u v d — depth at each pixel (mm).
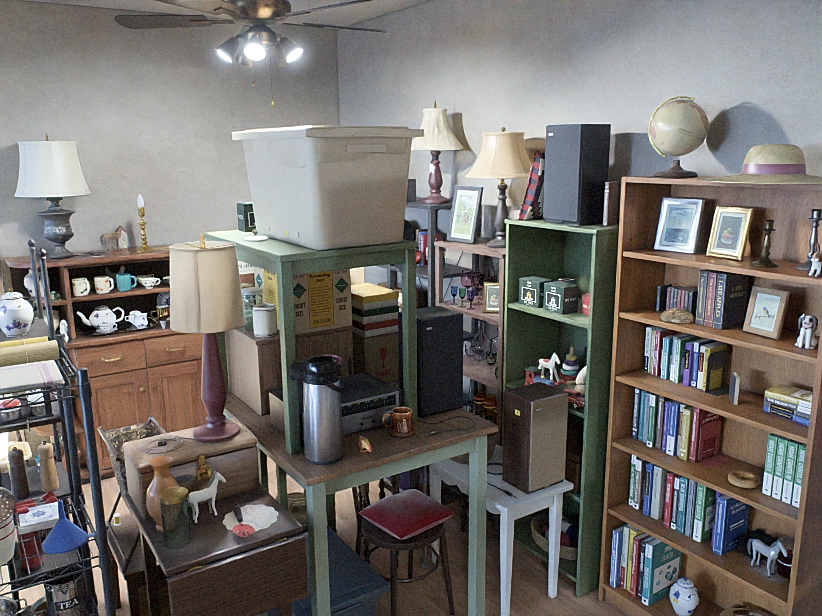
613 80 2990
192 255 2256
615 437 2888
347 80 4862
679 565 2944
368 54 4591
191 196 4555
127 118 4262
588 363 2839
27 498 2410
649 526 2804
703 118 2491
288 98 4795
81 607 2170
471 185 3880
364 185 2407
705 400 2536
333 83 4956
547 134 2912
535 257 3258
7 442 3893
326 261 2398
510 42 3479
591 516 3018
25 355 1917
